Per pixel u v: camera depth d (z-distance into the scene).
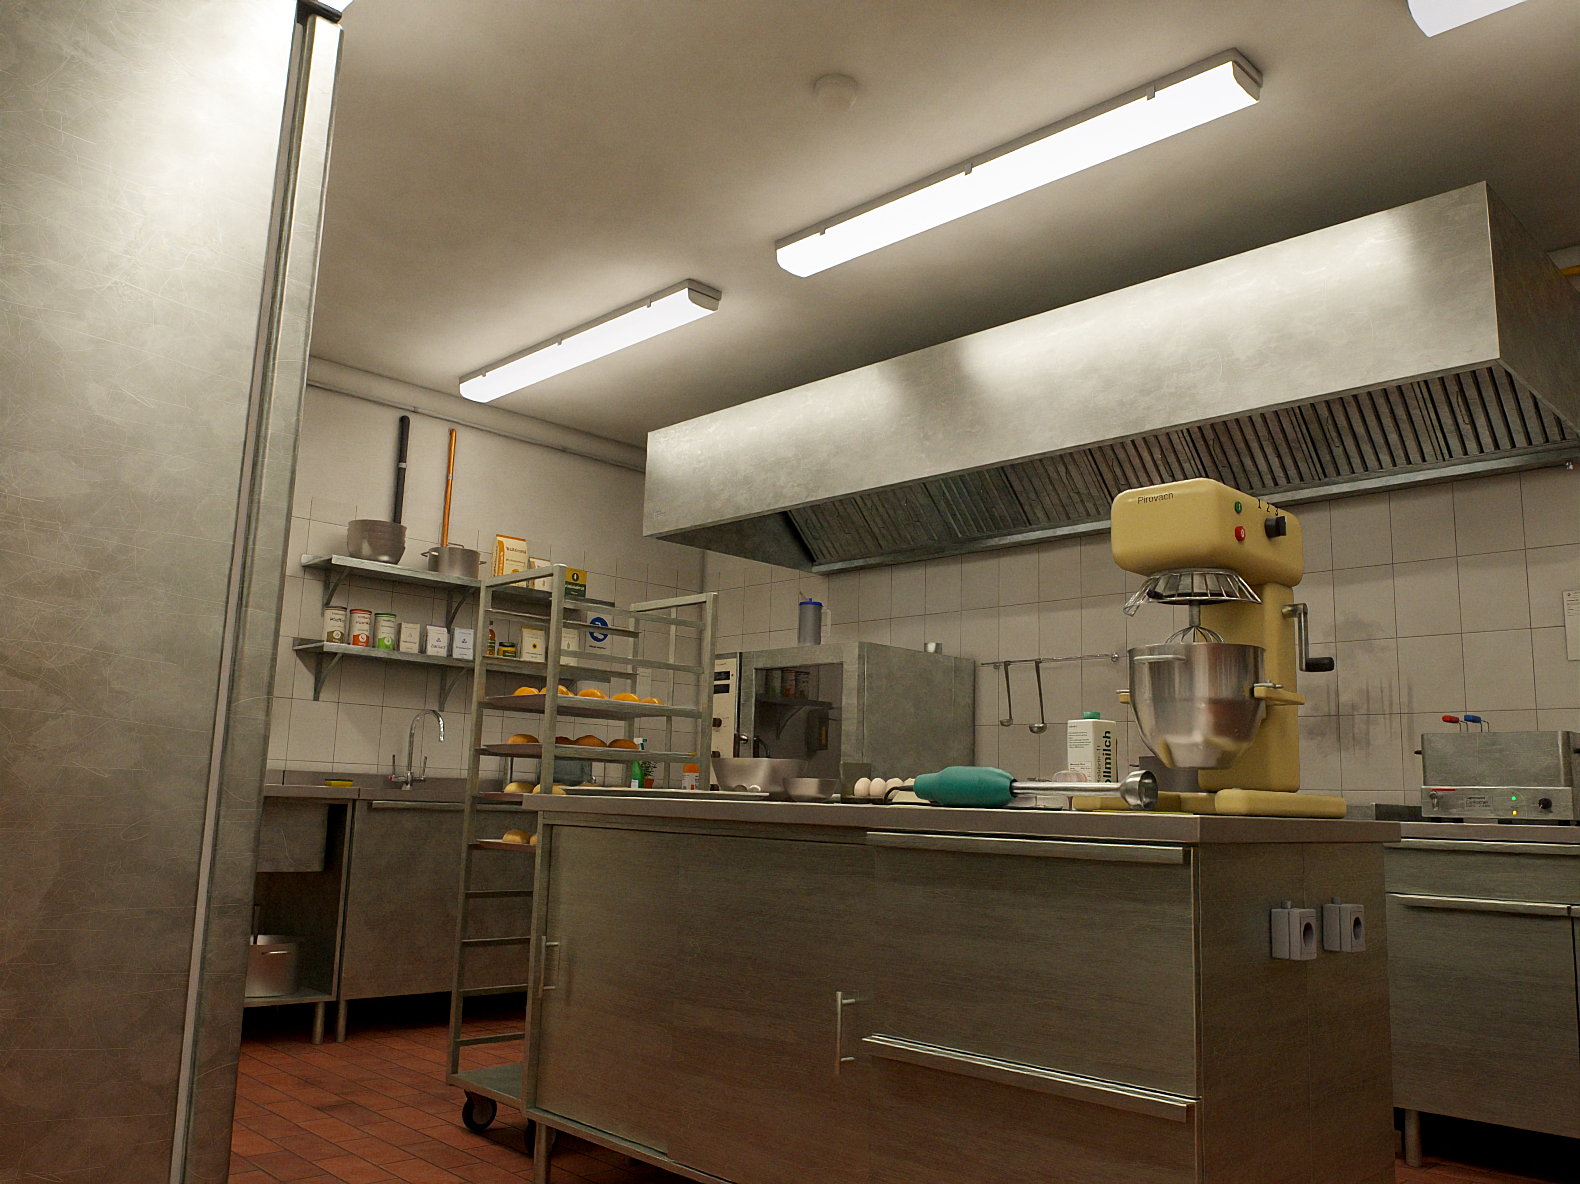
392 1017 4.886
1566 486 3.743
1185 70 2.987
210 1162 1.310
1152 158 3.415
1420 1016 3.211
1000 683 5.161
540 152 3.499
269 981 4.256
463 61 3.069
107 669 1.289
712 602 3.604
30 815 1.225
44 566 1.257
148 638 1.321
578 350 4.823
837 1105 2.205
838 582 5.921
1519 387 3.668
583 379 5.405
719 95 3.186
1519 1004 3.051
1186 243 3.918
